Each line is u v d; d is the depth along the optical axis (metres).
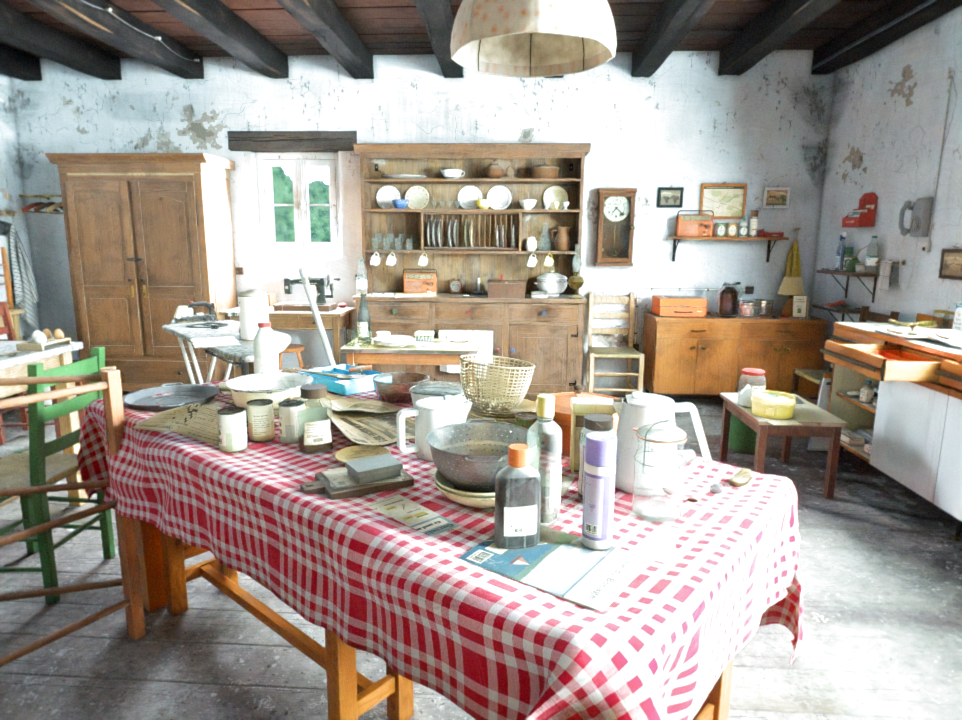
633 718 0.874
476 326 5.010
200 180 4.869
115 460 1.997
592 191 5.195
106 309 5.085
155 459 1.769
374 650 1.218
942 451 2.856
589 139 5.126
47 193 5.478
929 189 3.783
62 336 3.014
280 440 1.799
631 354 4.971
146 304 5.053
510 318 4.981
